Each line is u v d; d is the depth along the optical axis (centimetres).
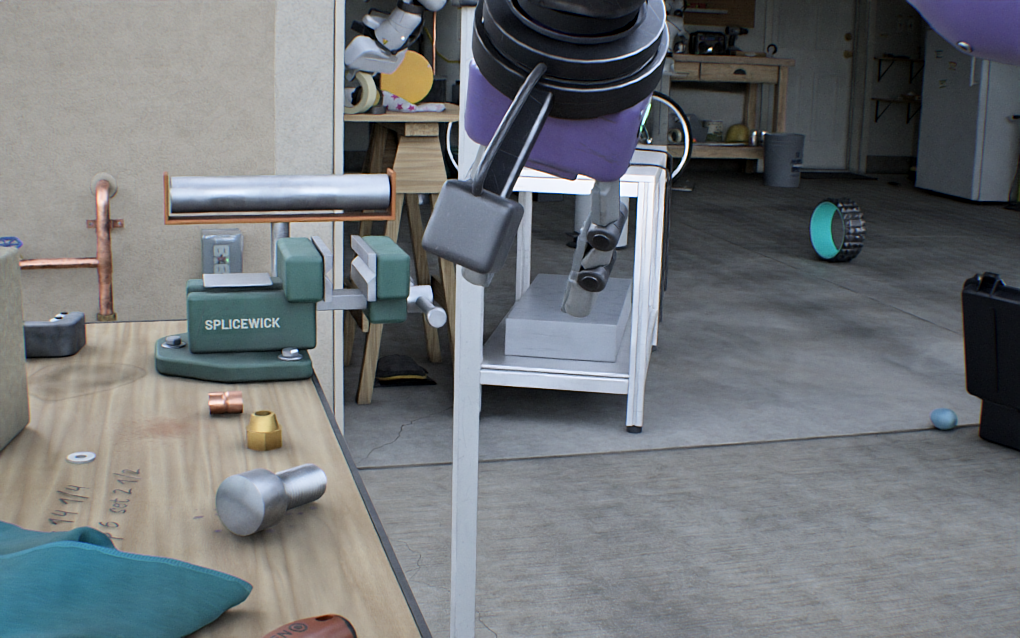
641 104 43.5
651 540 251.7
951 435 323.6
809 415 339.0
